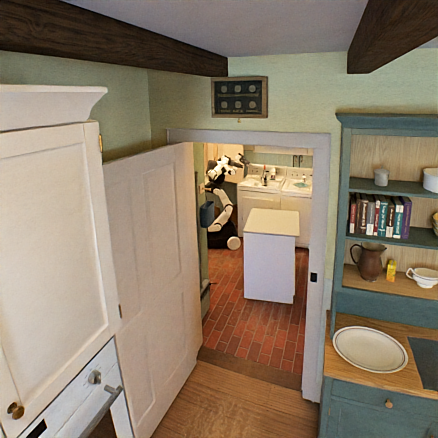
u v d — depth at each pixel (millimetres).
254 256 2863
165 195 1732
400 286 1396
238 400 1874
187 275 2004
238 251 3906
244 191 4125
